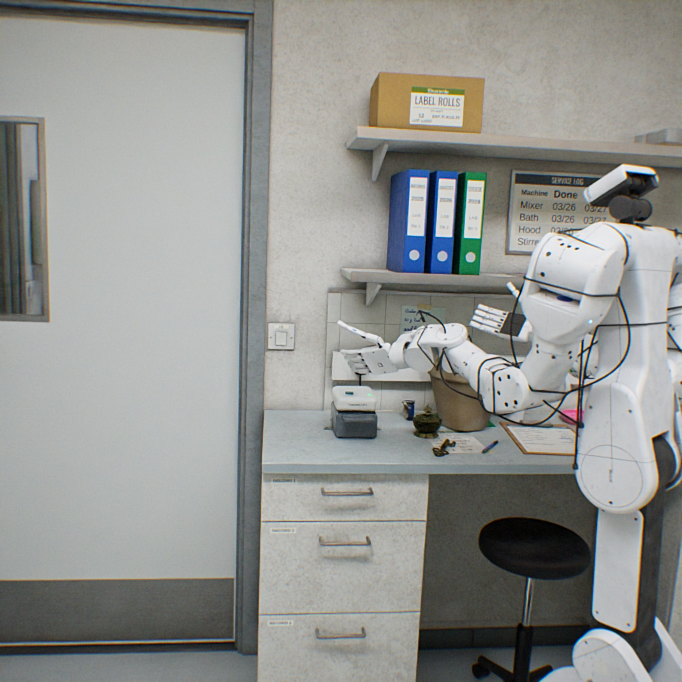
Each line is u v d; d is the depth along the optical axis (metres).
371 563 1.799
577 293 1.160
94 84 2.047
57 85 2.037
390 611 1.829
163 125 2.088
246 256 2.122
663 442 1.377
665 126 2.191
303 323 2.176
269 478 1.730
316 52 2.042
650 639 1.410
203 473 2.286
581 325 1.169
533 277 1.229
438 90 1.844
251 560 2.280
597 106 2.157
